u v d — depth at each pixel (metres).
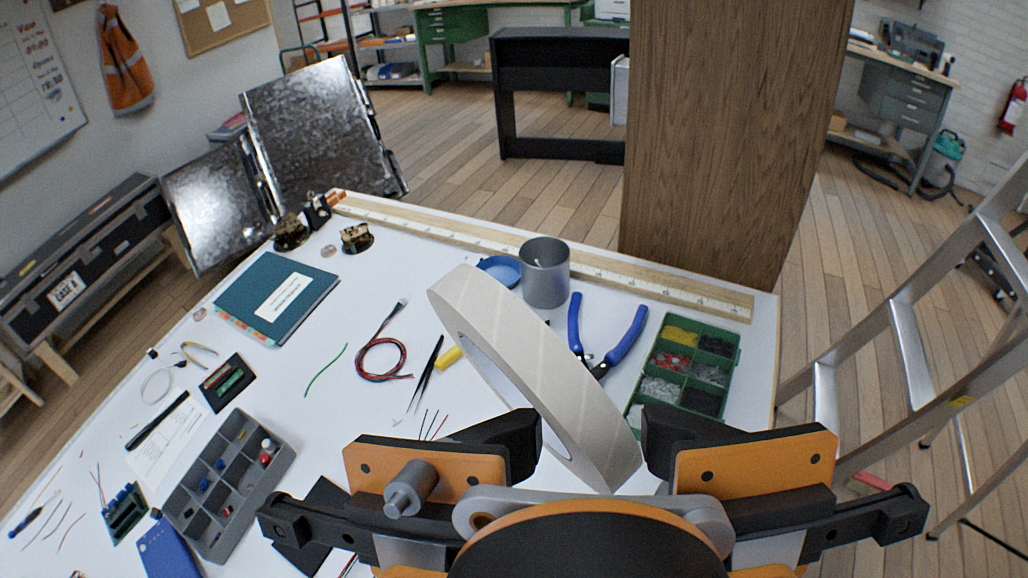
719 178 0.537
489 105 3.338
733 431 0.114
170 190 1.616
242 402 0.468
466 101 3.471
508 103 2.468
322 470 0.402
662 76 0.486
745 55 0.416
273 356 0.529
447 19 3.103
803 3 0.340
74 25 1.171
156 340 1.544
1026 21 1.235
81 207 1.540
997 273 1.286
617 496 0.072
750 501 0.078
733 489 0.081
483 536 0.063
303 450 0.420
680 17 0.425
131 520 0.309
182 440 0.414
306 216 0.732
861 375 1.197
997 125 1.728
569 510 0.061
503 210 2.116
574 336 0.511
